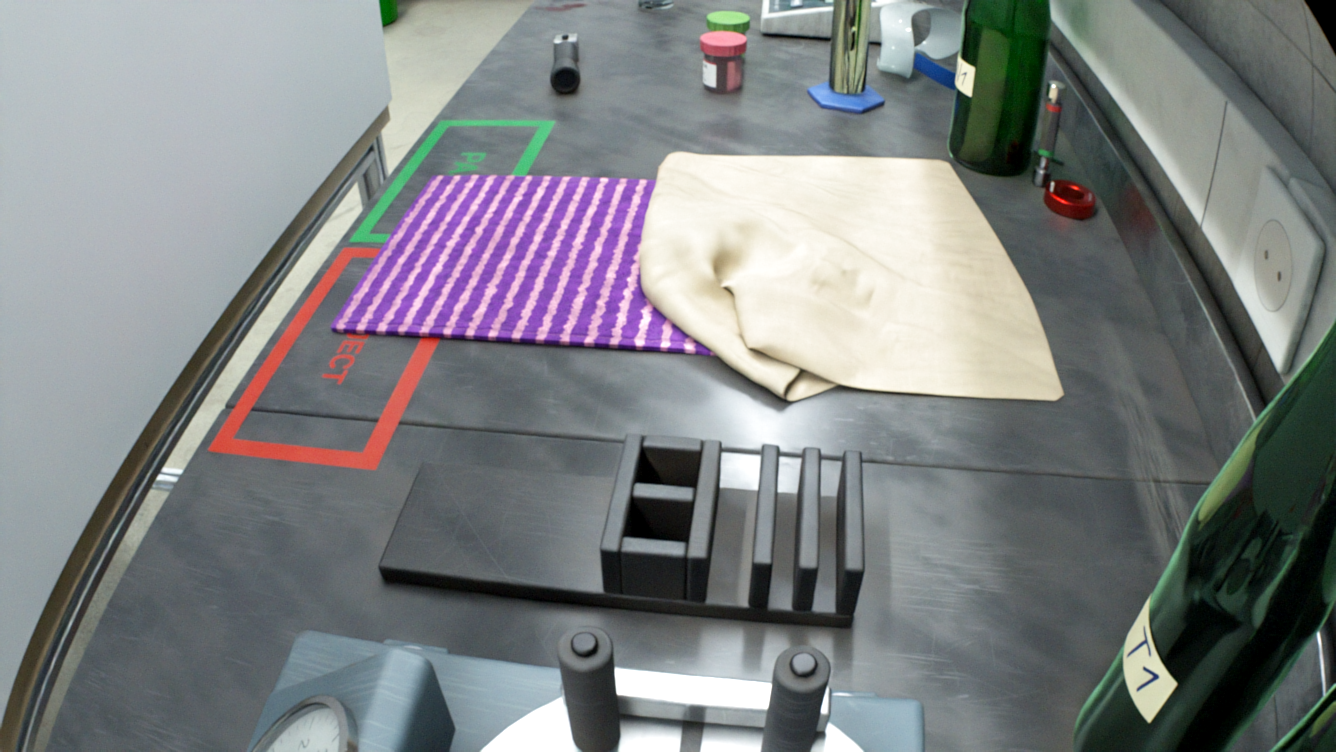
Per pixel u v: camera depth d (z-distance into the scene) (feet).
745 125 3.036
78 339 1.755
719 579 1.578
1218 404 1.797
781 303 2.067
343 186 3.268
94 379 1.829
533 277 2.332
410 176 2.826
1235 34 1.640
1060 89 2.490
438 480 1.770
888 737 1.178
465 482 1.765
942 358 2.056
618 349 2.127
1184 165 1.783
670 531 1.615
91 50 1.614
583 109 3.167
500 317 2.206
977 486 1.774
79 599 1.839
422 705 1.070
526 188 2.694
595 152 2.898
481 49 12.186
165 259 2.089
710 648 1.518
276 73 2.534
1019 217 2.573
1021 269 2.360
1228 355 1.761
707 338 2.063
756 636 1.533
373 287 2.329
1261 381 1.679
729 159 2.764
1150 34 1.903
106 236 1.823
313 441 1.918
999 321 2.161
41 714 1.606
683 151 2.889
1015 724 1.369
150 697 1.420
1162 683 1.044
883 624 1.540
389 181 2.808
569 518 1.692
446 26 13.132
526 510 1.708
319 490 1.809
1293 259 1.232
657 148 2.909
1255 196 1.422
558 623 1.564
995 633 1.509
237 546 1.695
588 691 0.992
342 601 1.599
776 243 2.258
